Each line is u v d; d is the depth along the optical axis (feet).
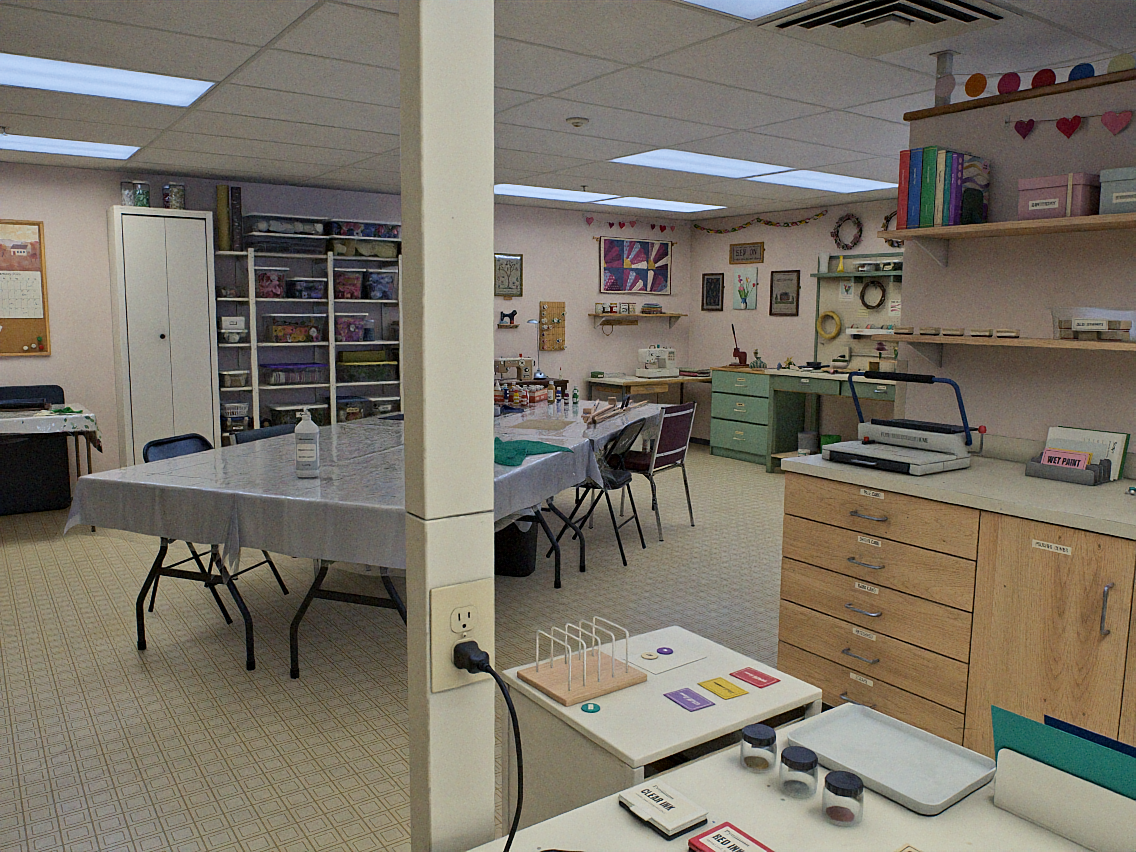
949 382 8.844
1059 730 3.415
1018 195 9.506
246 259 20.925
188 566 15.456
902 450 9.345
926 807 3.595
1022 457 9.609
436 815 3.348
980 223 9.448
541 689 4.631
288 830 7.661
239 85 12.115
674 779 3.903
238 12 9.104
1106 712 7.069
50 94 12.646
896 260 22.955
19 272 18.905
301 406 21.851
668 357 28.286
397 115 13.993
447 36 3.029
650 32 9.686
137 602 11.567
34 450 19.239
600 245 27.765
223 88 12.301
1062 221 8.363
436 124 3.041
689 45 10.132
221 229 20.451
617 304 28.505
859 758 4.070
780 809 3.670
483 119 3.143
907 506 8.489
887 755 4.099
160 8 8.975
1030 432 9.570
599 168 19.087
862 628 9.013
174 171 19.896
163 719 9.698
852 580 9.078
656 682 4.773
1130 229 8.611
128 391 19.469
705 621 12.990
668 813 3.535
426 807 3.346
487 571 3.361
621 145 16.392
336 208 22.853
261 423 21.386
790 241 26.488
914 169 9.691
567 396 19.967
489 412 3.290
